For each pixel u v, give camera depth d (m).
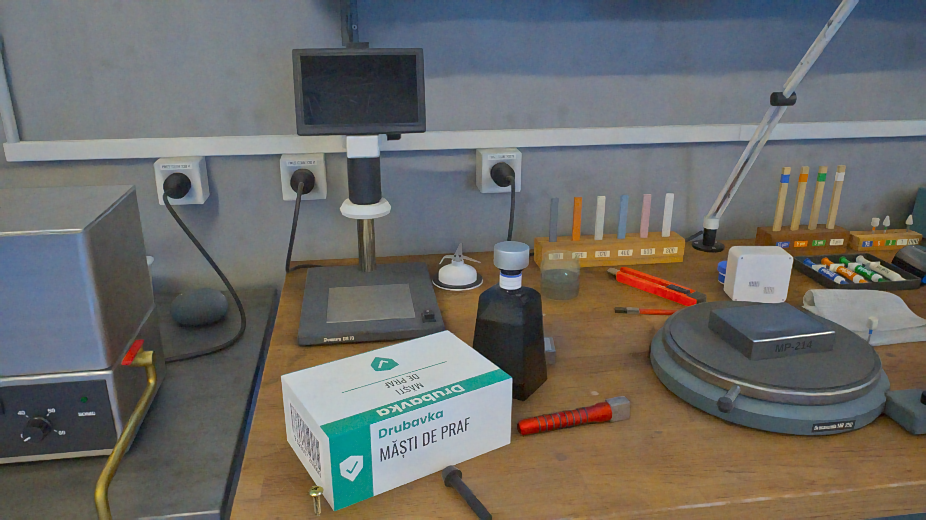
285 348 0.944
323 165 1.173
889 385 0.808
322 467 0.648
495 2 1.176
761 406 0.757
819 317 0.918
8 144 1.122
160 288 1.258
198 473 0.773
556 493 0.667
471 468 0.703
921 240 1.373
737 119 1.312
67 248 0.704
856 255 1.249
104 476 0.657
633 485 0.679
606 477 0.690
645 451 0.730
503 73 1.218
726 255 1.290
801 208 1.280
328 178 1.235
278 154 1.208
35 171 1.159
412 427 0.663
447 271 1.148
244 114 1.177
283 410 0.801
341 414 0.650
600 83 1.250
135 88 1.138
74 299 0.723
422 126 0.941
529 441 0.746
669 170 1.327
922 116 1.367
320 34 1.152
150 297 0.904
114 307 0.772
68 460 0.794
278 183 1.225
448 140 1.226
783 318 0.856
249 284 1.280
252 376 0.972
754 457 0.721
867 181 1.398
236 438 0.835
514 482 0.683
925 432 0.750
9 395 0.745
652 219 1.356
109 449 0.787
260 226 1.246
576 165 1.296
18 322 0.722
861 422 0.758
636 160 1.310
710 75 1.275
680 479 0.687
